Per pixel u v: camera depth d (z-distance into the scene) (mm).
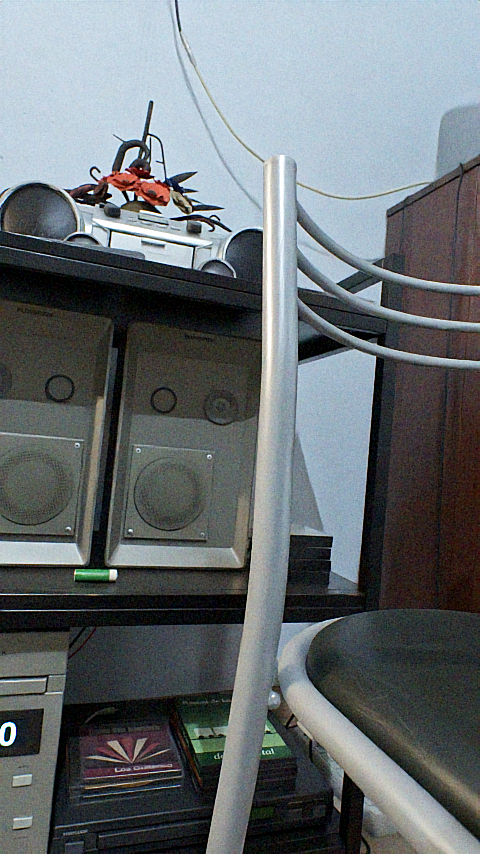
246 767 378
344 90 1309
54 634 607
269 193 421
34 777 597
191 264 799
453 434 1061
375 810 871
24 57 1025
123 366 746
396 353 539
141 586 643
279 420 381
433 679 346
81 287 704
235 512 786
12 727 589
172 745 738
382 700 321
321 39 1285
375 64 1346
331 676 364
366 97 1334
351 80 1317
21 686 591
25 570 669
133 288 617
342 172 1304
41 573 661
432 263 1168
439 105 1426
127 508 734
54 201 744
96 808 642
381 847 837
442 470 1065
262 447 383
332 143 1293
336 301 700
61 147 1049
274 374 386
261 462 382
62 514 706
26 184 745
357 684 344
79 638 1050
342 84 1307
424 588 1090
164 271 627
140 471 741
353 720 327
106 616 597
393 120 1366
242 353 786
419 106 1399
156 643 1110
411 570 1130
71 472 710
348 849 689
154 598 615
